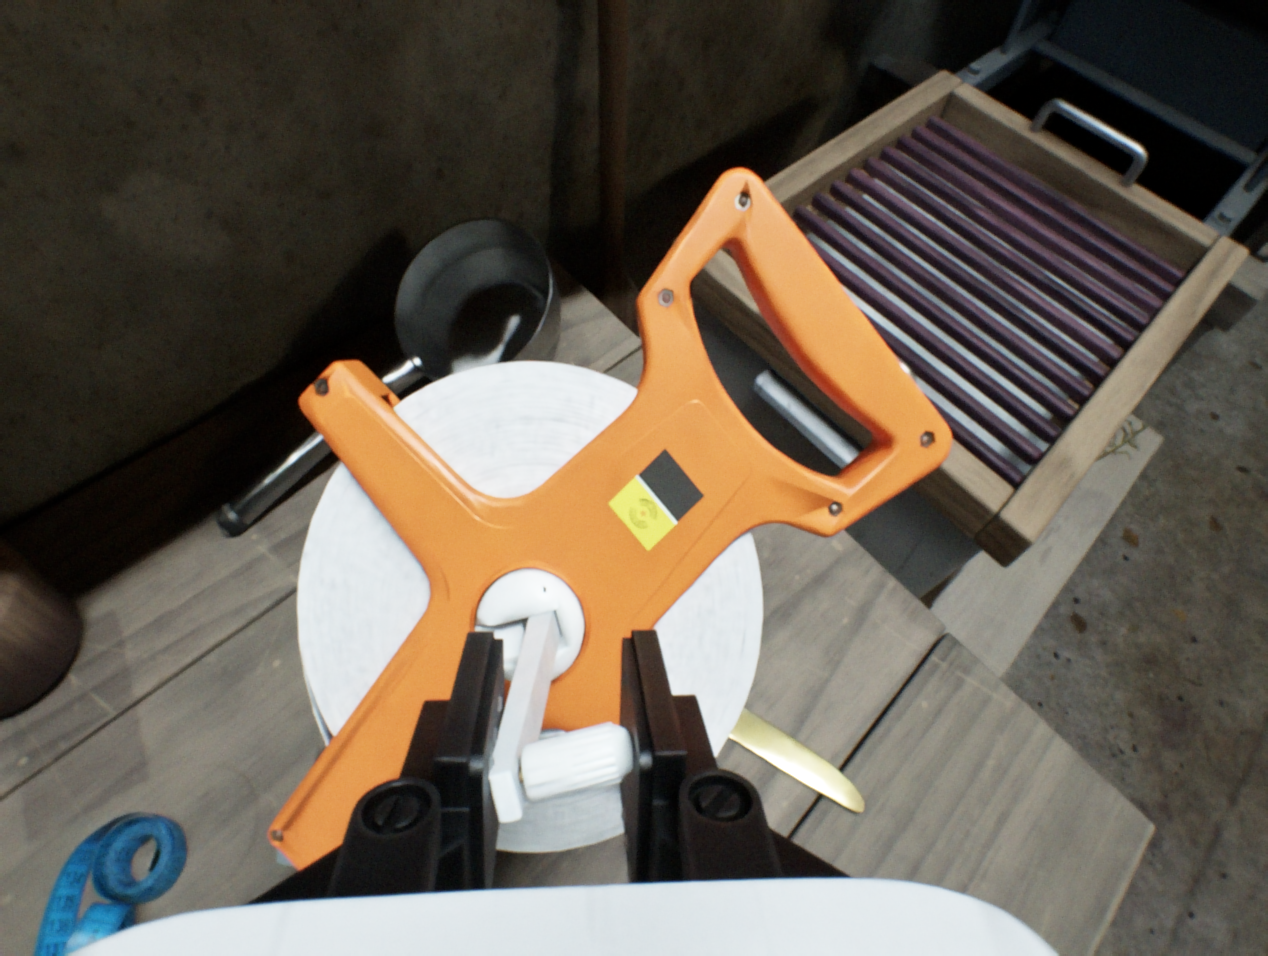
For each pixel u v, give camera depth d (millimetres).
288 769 417
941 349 621
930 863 423
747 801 104
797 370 596
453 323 593
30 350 432
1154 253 721
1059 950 405
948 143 792
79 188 398
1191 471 1661
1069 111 751
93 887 378
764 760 445
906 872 419
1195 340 839
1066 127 1478
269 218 491
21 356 430
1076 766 462
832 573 519
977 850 429
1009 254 699
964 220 720
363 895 84
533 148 629
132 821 383
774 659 481
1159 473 1648
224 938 62
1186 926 1149
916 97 803
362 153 511
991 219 726
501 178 623
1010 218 741
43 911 370
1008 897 417
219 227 469
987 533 528
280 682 442
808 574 517
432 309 576
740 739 446
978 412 587
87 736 418
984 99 815
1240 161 864
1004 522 511
